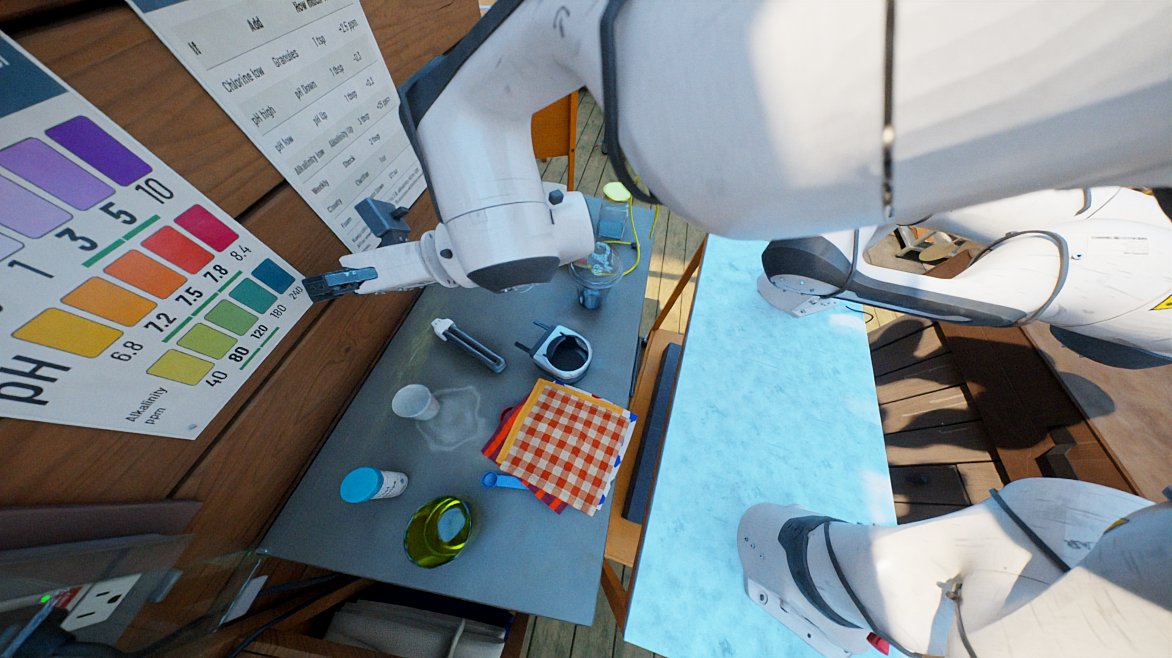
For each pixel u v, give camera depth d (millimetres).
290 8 299
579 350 576
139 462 272
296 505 415
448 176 223
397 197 495
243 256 309
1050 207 389
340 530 407
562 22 122
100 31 203
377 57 402
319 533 403
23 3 177
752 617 450
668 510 508
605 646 1027
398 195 496
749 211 101
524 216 238
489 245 235
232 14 261
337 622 527
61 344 216
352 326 470
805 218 97
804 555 378
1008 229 420
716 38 78
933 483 837
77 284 217
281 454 404
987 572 228
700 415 597
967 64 56
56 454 227
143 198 237
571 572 411
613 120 110
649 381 1294
